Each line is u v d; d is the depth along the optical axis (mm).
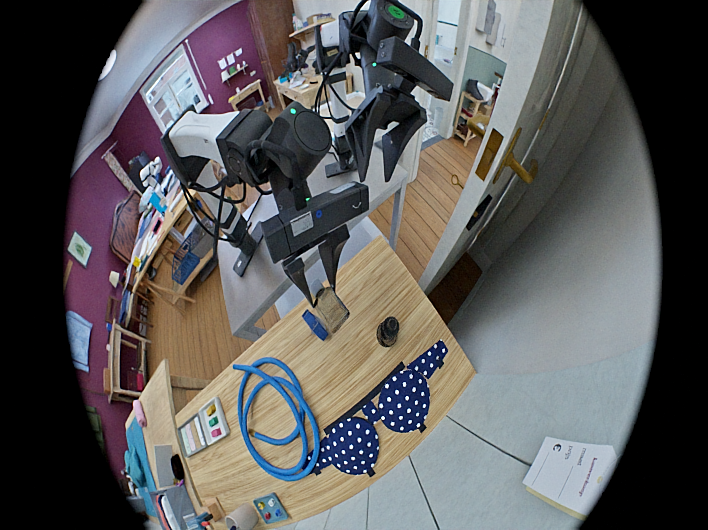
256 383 349
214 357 1051
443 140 1963
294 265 183
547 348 156
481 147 201
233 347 1094
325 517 191
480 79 1478
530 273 382
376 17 116
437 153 1832
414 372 337
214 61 1581
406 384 321
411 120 214
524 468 62
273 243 129
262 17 1017
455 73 1278
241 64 2093
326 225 161
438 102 1961
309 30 1324
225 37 1393
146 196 1309
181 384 410
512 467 77
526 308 303
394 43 104
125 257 844
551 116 299
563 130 274
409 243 1355
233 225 406
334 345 386
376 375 353
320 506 220
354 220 587
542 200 536
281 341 394
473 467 126
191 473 178
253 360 373
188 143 152
